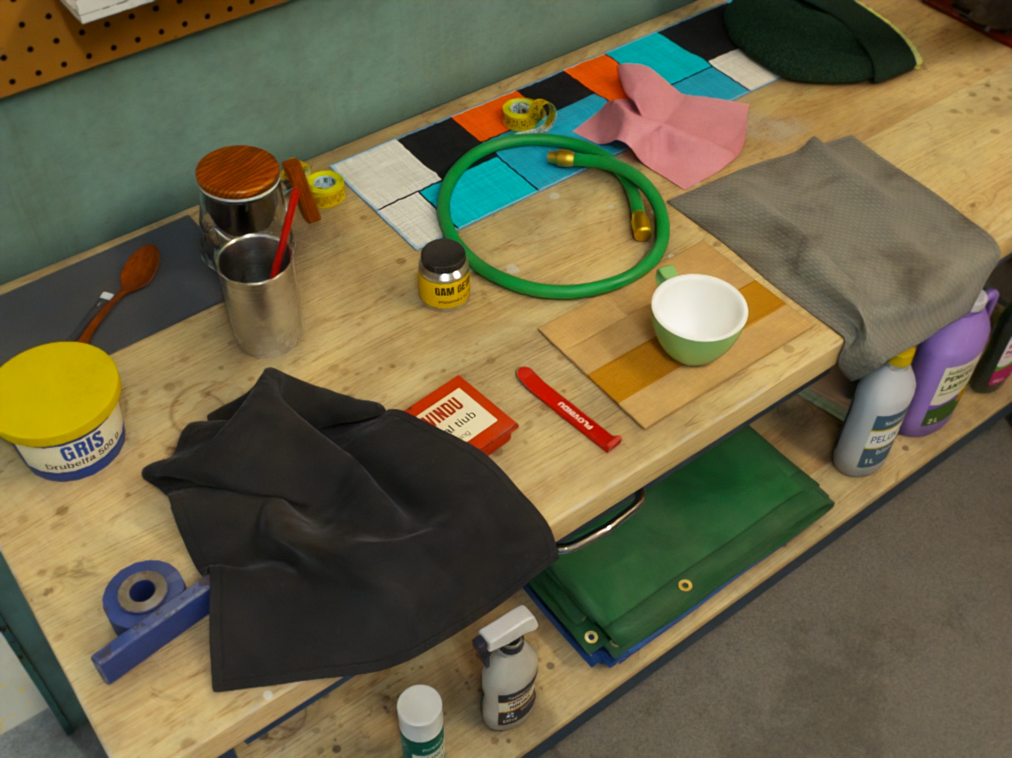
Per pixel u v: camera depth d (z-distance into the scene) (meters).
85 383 1.001
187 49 1.168
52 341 1.139
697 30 1.561
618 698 1.652
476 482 0.996
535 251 1.244
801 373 1.137
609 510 1.192
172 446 1.052
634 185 1.299
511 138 1.357
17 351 1.129
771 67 1.474
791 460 1.852
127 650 0.877
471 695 1.564
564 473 1.034
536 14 1.446
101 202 1.218
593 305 1.180
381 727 1.531
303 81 1.285
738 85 1.469
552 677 1.584
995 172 1.348
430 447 1.018
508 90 1.459
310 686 0.907
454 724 1.535
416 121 1.410
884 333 1.187
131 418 1.075
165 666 0.898
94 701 0.878
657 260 1.214
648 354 1.133
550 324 1.161
